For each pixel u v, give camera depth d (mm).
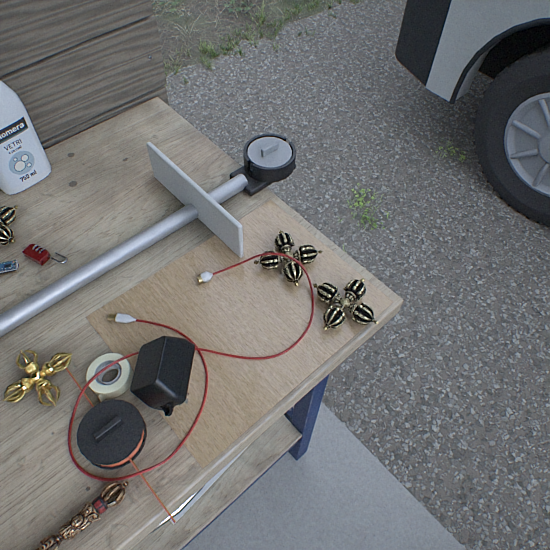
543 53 1568
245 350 665
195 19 2801
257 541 1288
